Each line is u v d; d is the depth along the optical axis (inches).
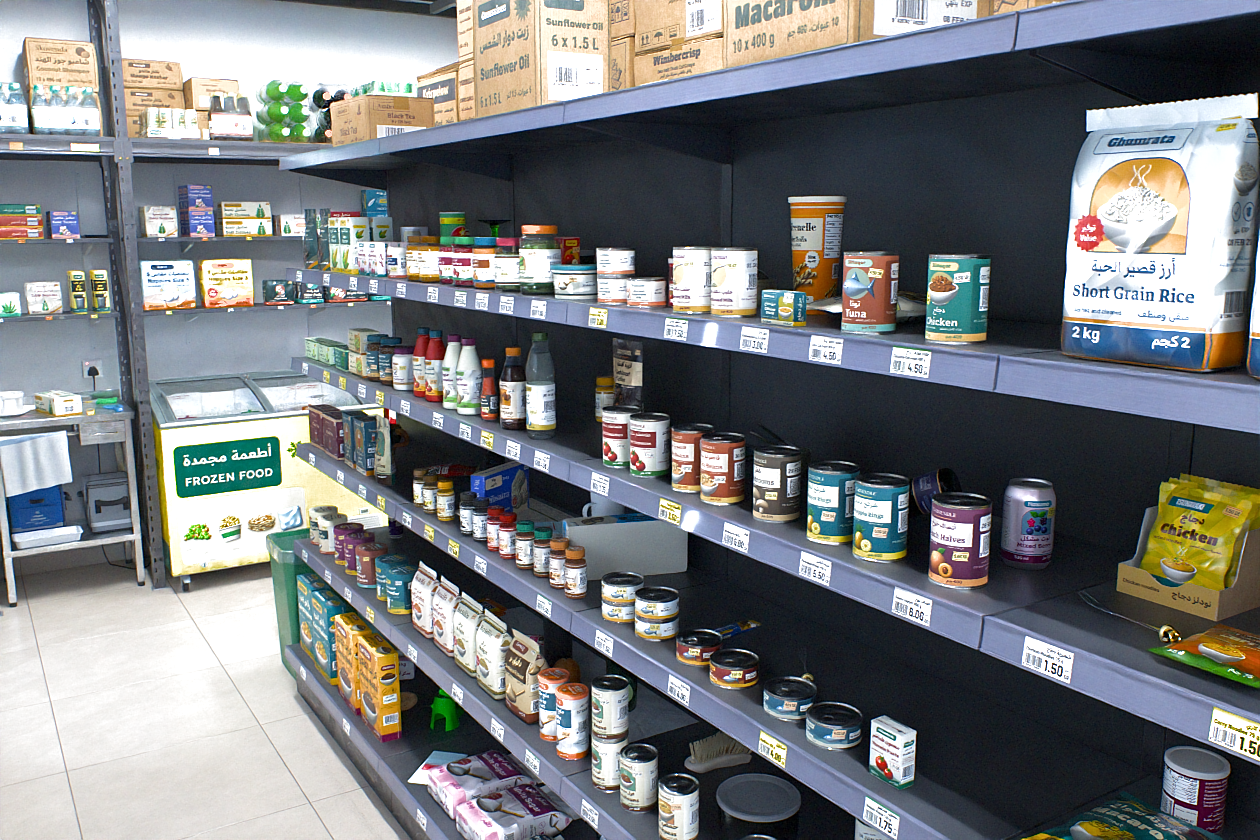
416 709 133.85
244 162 217.81
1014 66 52.80
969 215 66.75
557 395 115.15
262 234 212.99
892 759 58.46
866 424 76.18
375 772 127.31
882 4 56.60
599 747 84.17
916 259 70.75
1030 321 63.74
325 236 137.78
